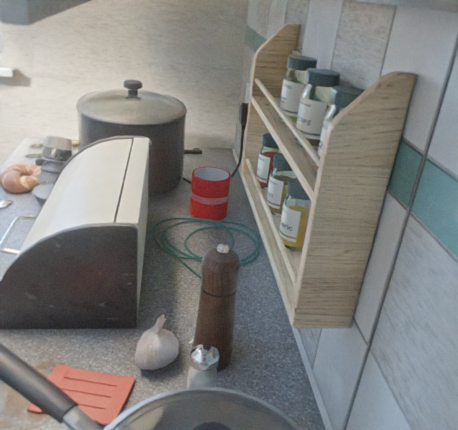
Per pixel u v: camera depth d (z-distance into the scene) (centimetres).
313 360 63.9
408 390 39.5
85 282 63.8
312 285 48.1
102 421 53.4
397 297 41.9
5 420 53.1
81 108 100.5
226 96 137.2
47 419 53.7
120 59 128.9
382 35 46.5
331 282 48.3
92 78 130.2
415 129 39.8
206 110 138.3
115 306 66.2
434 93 37.1
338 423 54.3
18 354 62.0
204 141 142.6
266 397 59.9
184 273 82.4
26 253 60.7
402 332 40.8
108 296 65.3
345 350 53.0
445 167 35.6
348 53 55.1
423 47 39.0
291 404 59.3
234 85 136.0
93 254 62.0
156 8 124.2
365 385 47.6
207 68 132.9
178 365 63.2
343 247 46.5
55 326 66.4
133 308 66.7
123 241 61.7
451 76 35.0
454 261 33.9
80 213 64.7
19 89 129.1
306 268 47.1
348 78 54.8
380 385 44.4
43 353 62.6
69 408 38.5
